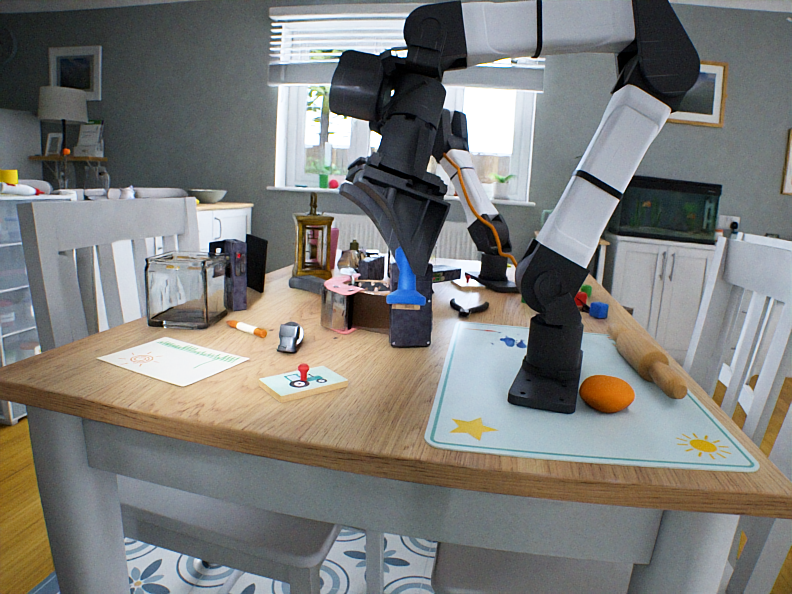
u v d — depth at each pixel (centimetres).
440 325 79.6
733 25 286.1
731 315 81.9
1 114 342.7
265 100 344.4
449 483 39.3
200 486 48.9
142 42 351.1
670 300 285.1
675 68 46.8
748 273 77.1
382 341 69.4
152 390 47.4
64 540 52.0
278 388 49.0
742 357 75.3
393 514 45.7
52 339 68.3
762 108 292.5
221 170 359.4
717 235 298.7
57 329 68.9
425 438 42.4
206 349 60.2
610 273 297.0
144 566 113.8
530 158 330.8
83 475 50.7
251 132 350.4
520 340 73.2
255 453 41.8
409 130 50.6
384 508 45.7
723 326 84.1
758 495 35.4
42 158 361.6
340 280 78.3
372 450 40.2
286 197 355.1
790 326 64.0
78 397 44.3
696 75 46.8
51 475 50.2
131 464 50.1
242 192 359.9
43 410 48.6
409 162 50.5
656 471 38.5
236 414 44.3
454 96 340.1
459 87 314.3
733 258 81.9
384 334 72.8
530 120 334.9
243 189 359.3
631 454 40.8
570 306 52.7
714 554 39.5
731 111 296.3
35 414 48.9
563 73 309.9
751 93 292.0
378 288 82.4
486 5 48.7
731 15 285.1
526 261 56.0
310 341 67.1
